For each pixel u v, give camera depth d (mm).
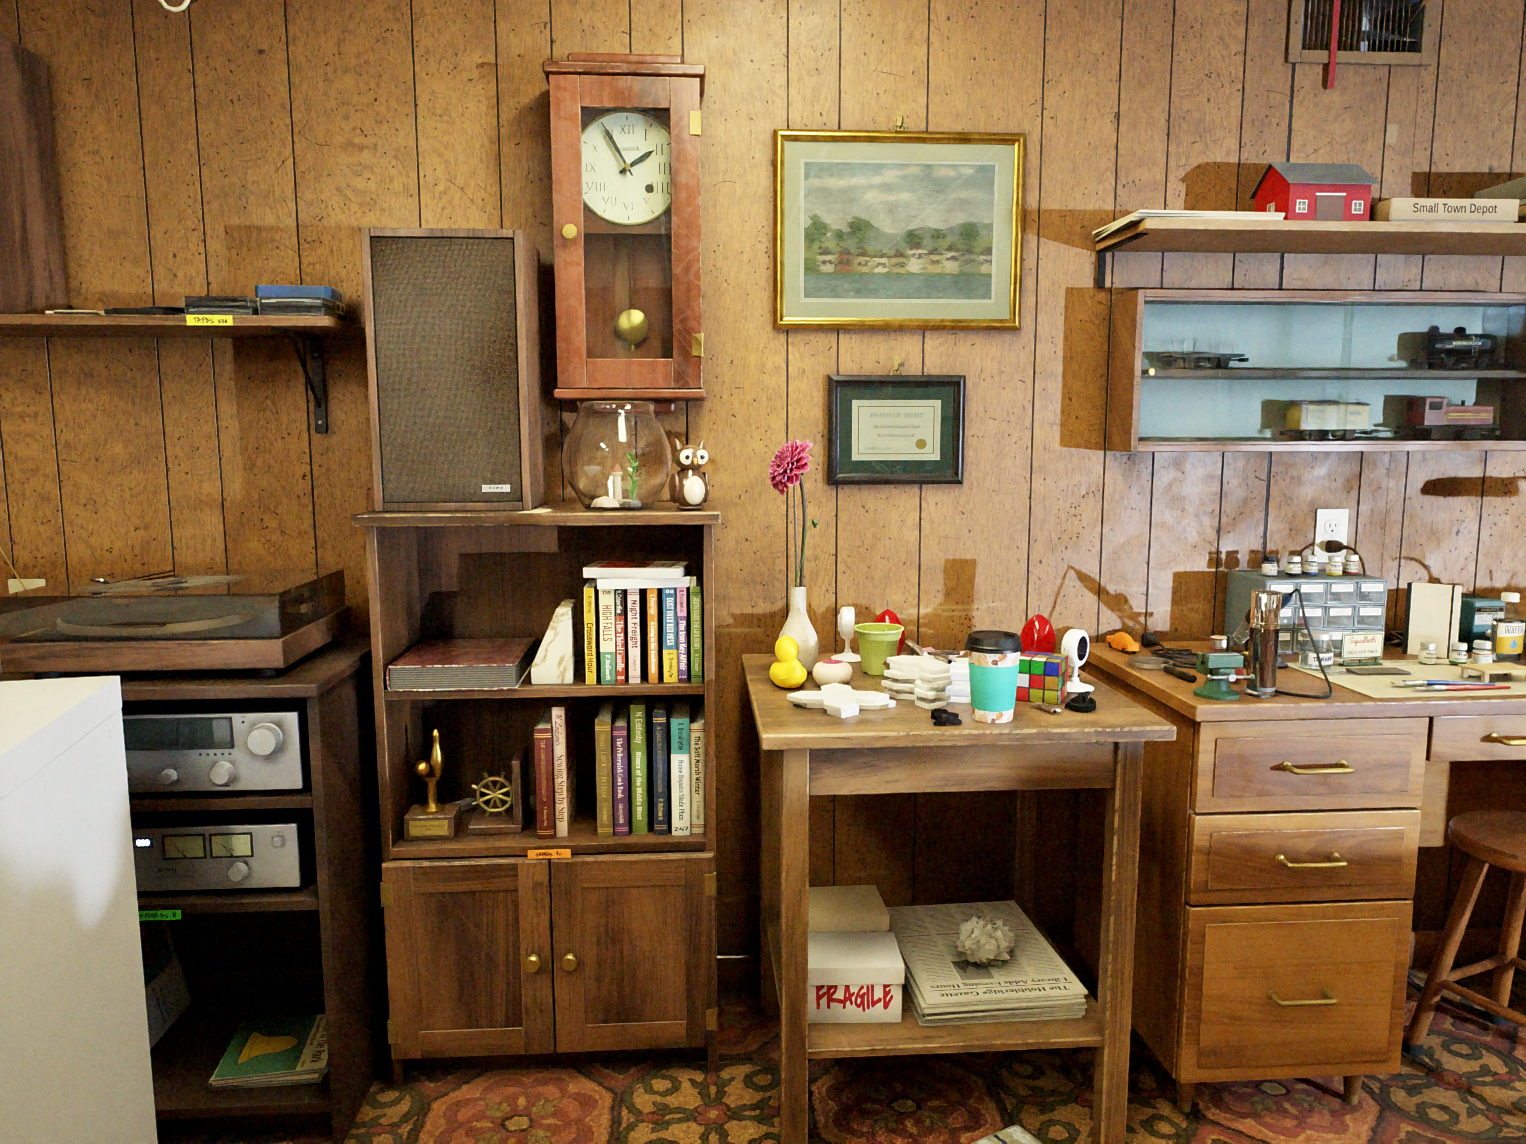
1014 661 1630
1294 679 1891
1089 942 2214
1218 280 2170
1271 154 2144
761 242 2096
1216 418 2196
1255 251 2141
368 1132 1833
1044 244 2136
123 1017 1501
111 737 1495
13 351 2025
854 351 2137
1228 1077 1819
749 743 2229
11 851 1170
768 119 2067
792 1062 1689
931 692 1729
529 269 1882
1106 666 2077
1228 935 1781
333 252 2042
